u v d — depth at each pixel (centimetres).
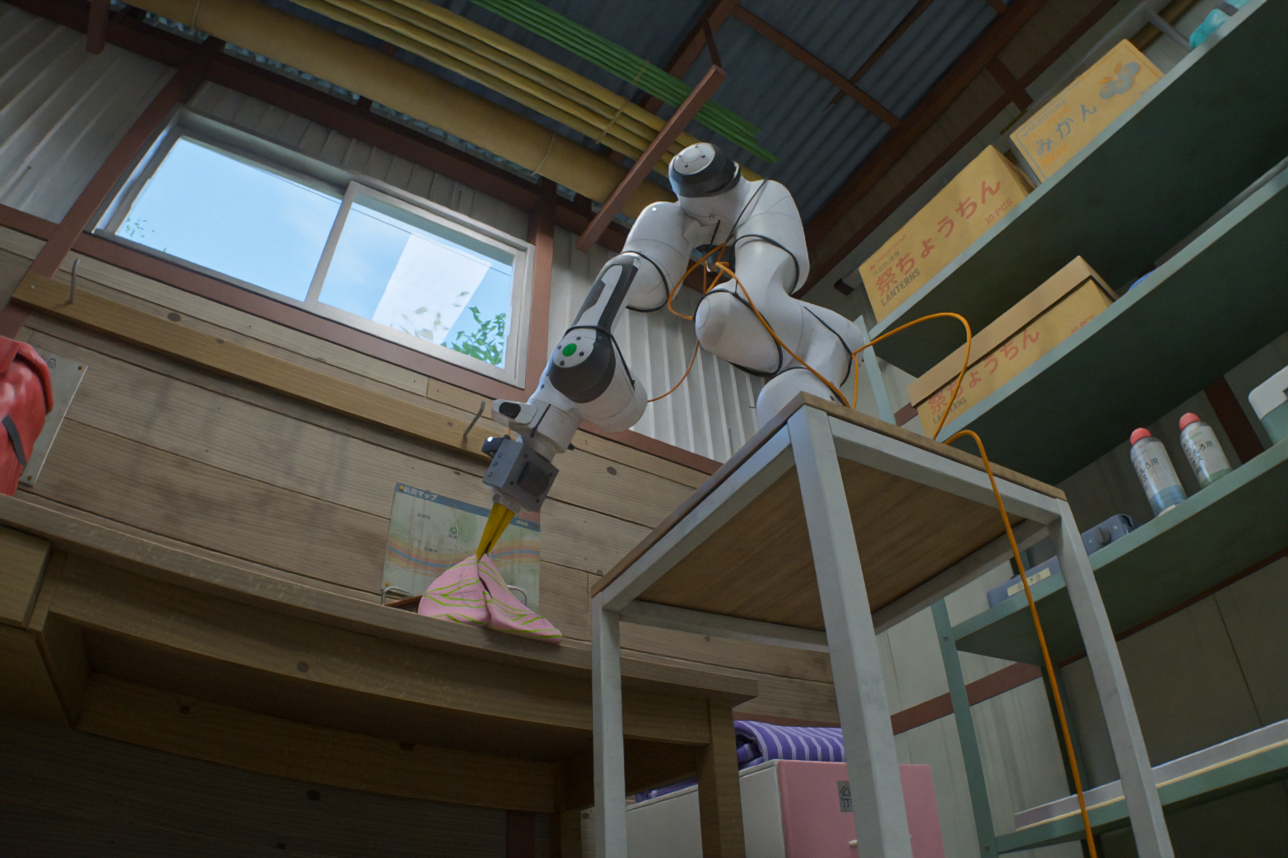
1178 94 125.5
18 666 70.6
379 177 226.8
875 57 243.6
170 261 156.5
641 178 222.7
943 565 90.0
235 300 162.0
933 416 164.4
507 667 94.9
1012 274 167.8
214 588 76.2
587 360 103.0
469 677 91.2
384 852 119.8
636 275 113.3
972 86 242.5
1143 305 123.7
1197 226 153.7
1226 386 141.9
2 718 93.3
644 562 81.8
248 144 193.8
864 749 46.2
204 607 76.3
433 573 156.5
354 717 116.0
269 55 183.3
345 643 84.2
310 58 185.6
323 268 185.0
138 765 103.2
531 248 234.9
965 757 126.5
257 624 79.1
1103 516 162.7
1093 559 117.9
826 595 54.1
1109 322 127.5
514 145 215.8
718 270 311.5
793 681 199.5
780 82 253.4
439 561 158.9
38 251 135.9
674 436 238.9
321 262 185.7
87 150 166.1
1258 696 117.6
